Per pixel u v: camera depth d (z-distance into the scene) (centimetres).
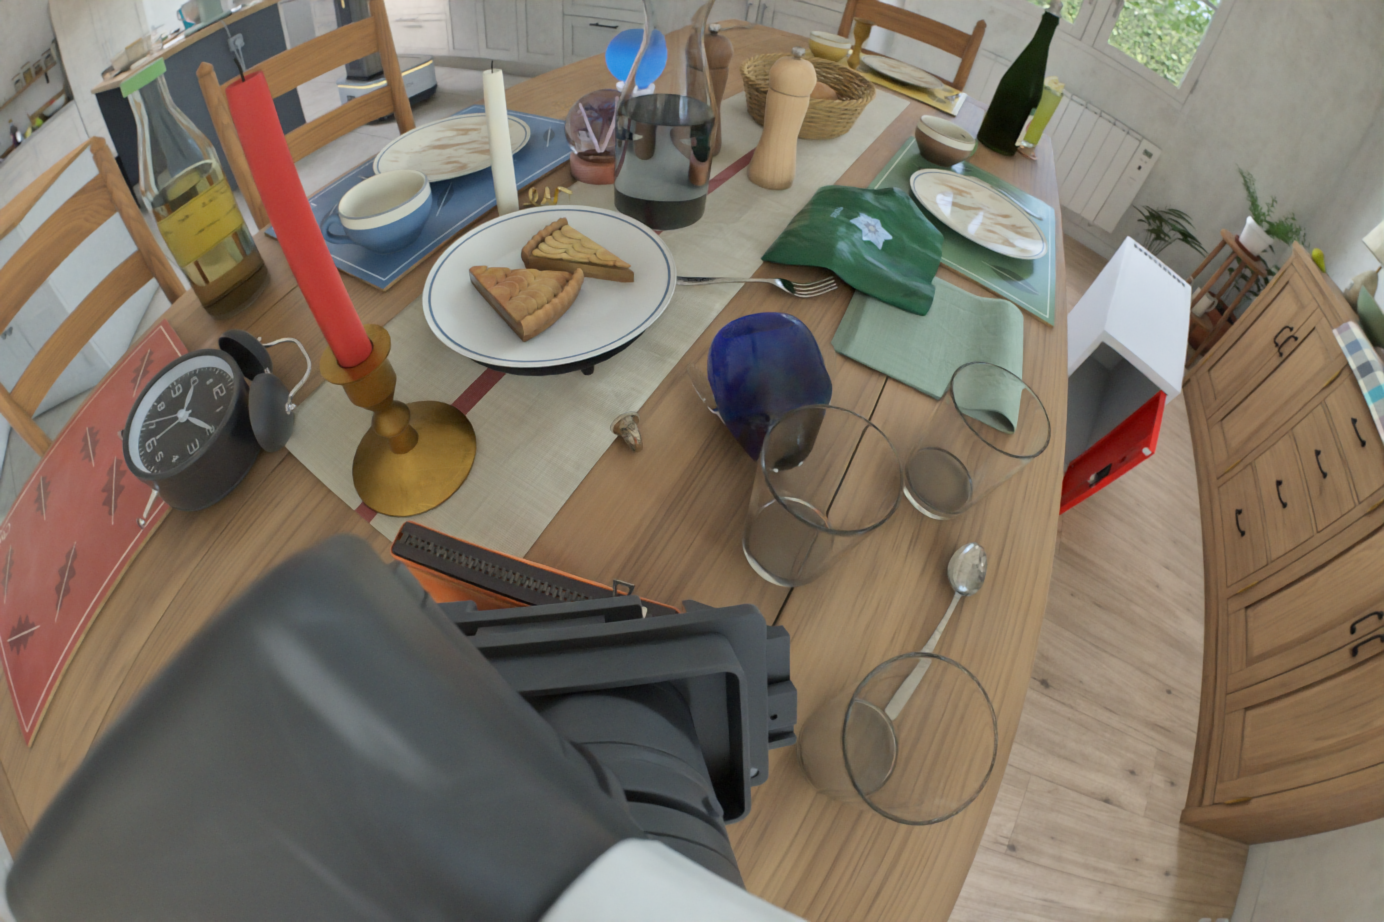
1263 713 76.3
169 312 37.7
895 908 22.0
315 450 32.2
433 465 31.6
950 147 63.8
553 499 32.9
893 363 42.8
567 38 218.0
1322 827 50.7
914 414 40.6
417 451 31.3
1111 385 143.4
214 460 25.9
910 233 51.7
